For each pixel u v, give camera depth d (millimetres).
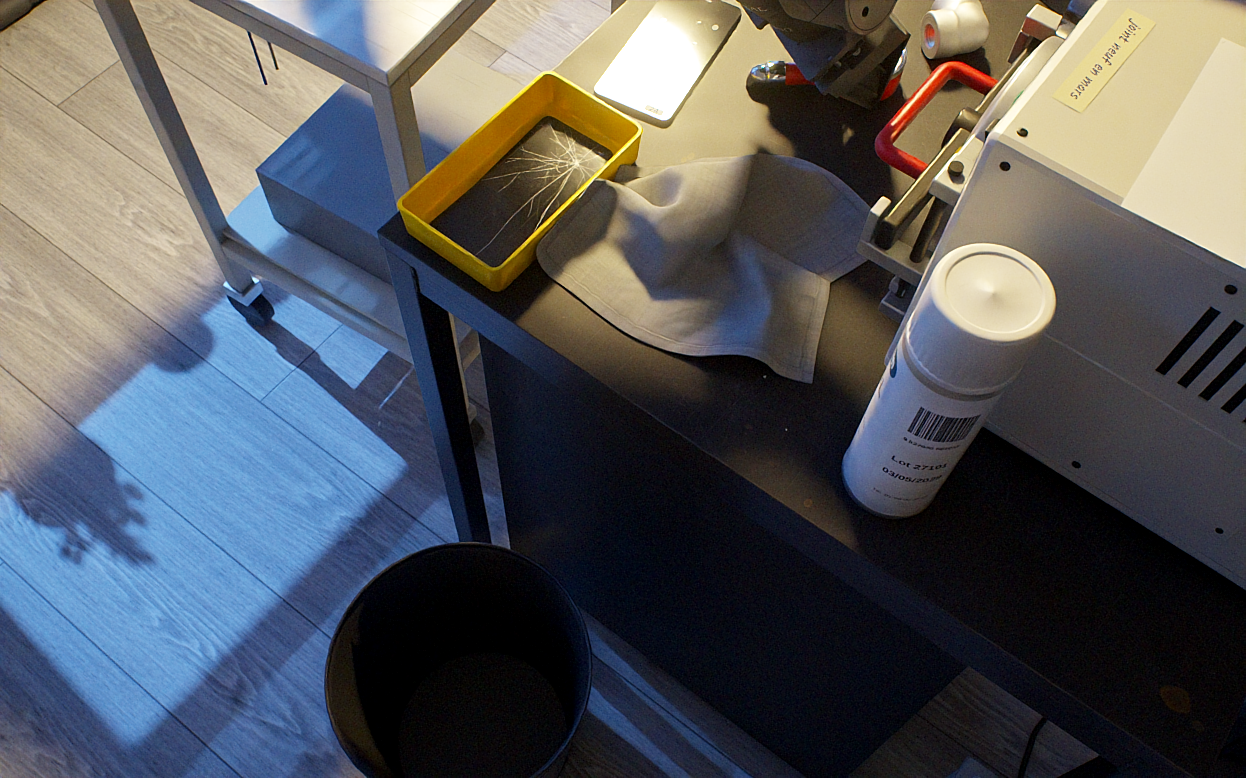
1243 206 559
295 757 1373
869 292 828
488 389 1087
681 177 828
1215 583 721
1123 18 623
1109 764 744
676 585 1150
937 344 573
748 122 908
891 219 700
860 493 732
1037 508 744
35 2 1989
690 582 1117
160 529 1516
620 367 793
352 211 1385
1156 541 734
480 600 1299
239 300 1614
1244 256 544
